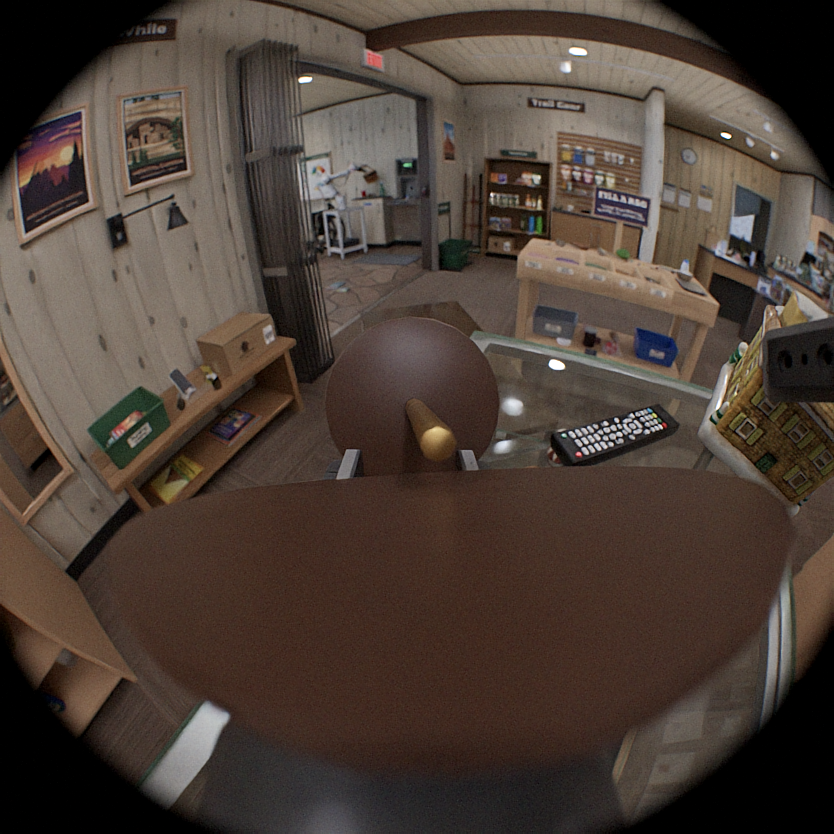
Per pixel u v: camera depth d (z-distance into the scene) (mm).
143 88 698
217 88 1045
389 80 2078
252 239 1661
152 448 1139
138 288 1194
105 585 1022
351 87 3379
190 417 1290
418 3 1189
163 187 1103
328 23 1321
